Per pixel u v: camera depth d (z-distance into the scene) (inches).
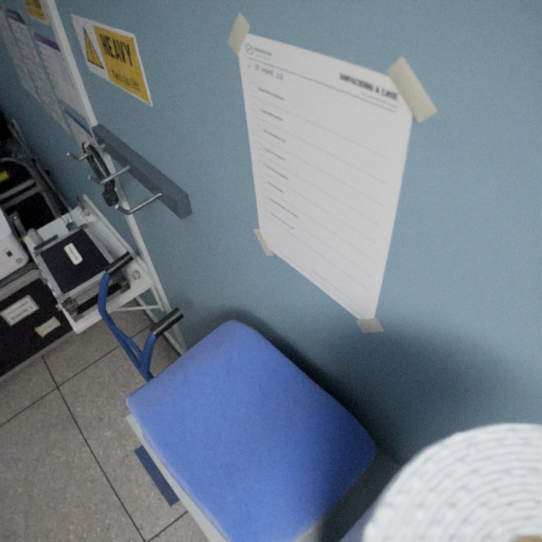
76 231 59.53
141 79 24.12
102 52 26.81
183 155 25.75
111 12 22.30
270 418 22.63
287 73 14.00
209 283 37.29
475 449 7.68
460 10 8.22
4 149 89.31
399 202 13.40
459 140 10.29
